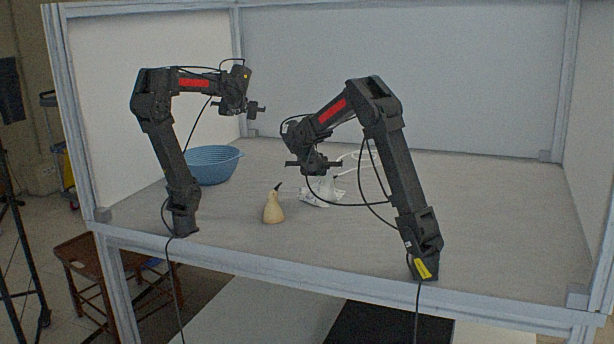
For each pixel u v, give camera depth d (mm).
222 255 1137
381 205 1332
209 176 1497
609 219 756
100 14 1240
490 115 1680
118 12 1301
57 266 2714
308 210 1320
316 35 1839
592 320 825
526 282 930
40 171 3742
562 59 1507
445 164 1640
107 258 1345
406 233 940
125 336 1450
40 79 3791
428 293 945
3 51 3647
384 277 980
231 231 1214
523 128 1648
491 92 1651
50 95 3806
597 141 1063
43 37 3618
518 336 1657
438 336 1466
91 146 1312
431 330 1496
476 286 929
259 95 2033
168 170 1134
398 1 1672
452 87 1701
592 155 1105
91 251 2089
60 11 1118
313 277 1048
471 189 1414
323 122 1095
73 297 2179
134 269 2471
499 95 1643
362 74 1820
